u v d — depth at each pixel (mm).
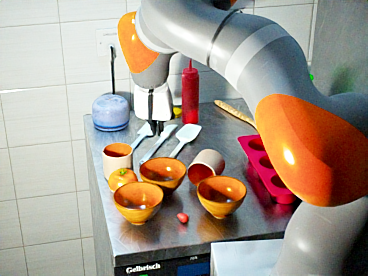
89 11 1903
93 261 2357
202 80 2099
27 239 2244
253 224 1541
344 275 1101
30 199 2169
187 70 1914
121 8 1921
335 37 1932
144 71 1616
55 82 1987
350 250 1092
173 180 1583
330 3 1939
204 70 2083
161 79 1653
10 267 2286
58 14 1886
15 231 2217
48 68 1960
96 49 1965
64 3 1875
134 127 1965
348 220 1101
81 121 2071
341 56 1908
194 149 1849
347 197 996
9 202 2156
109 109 1907
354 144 976
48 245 2277
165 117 1750
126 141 1890
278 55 1081
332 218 1113
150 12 1181
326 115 997
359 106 1016
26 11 1861
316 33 2061
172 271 1514
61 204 2206
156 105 1726
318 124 990
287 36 1116
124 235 1506
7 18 1858
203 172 1730
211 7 1158
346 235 1095
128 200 1575
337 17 1904
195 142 1885
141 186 1582
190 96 1929
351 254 1092
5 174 2102
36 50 1924
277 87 1050
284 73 1058
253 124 1965
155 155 1821
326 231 1107
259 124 1080
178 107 2082
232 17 1134
